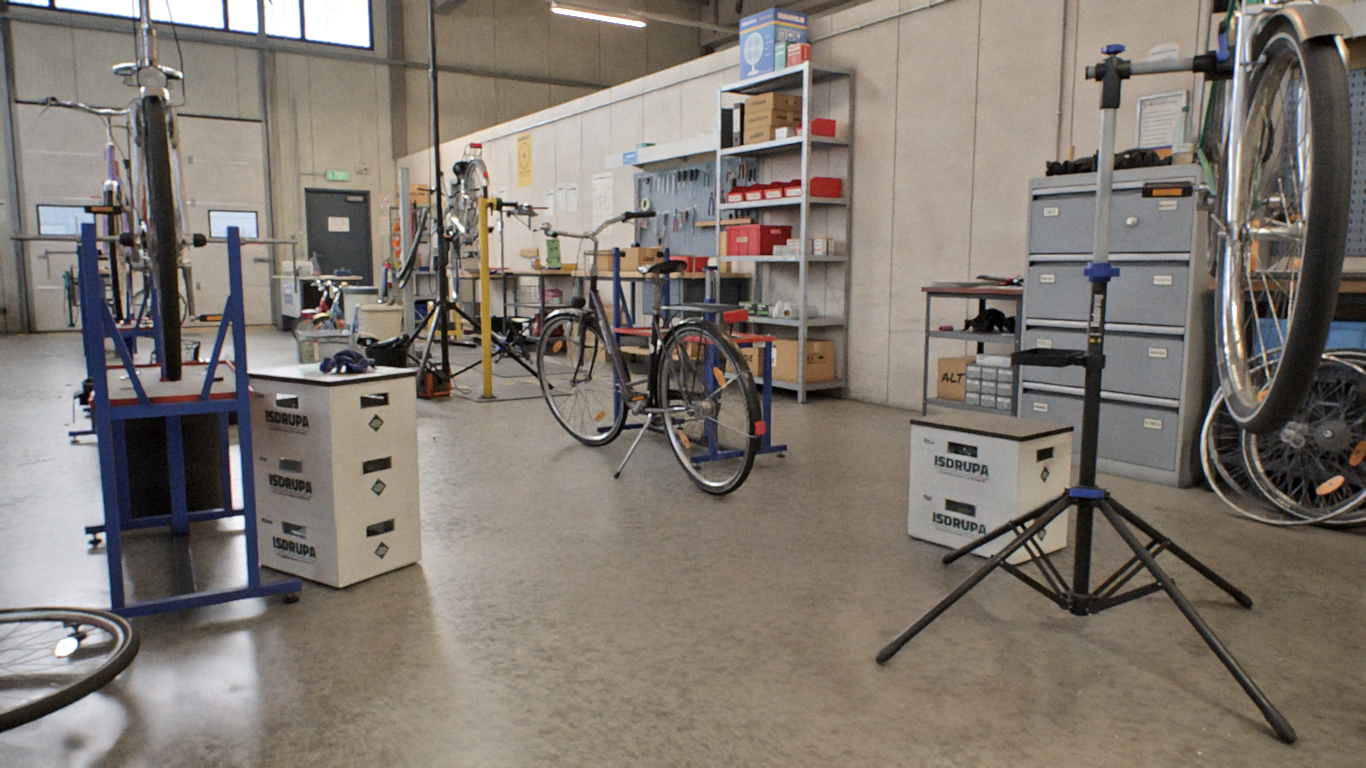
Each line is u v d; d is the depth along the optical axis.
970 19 5.277
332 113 14.247
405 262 8.373
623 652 2.179
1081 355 2.275
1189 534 3.153
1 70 11.901
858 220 6.143
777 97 6.257
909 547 2.999
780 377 6.366
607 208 9.033
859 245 6.151
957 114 5.399
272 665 2.104
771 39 6.239
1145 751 1.740
